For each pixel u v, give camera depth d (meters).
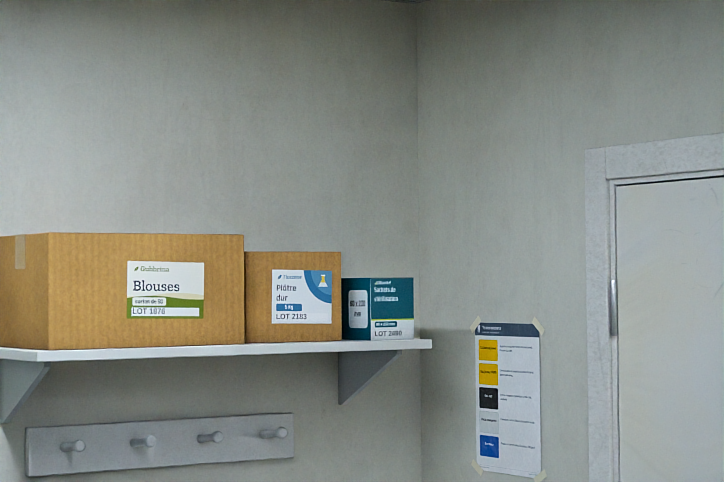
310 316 3.022
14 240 2.840
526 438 3.110
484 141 3.240
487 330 3.221
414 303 3.428
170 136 3.139
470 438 3.273
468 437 3.279
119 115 3.084
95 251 2.761
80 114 3.042
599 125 2.938
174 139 3.144
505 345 3.170
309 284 3.024
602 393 2.903
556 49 3.046
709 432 2.689
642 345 2.832
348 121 3.355
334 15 3.345
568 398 3.007
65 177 3.022
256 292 2.973
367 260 3.369
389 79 3.412
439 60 3.379
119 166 3.081
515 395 3.141
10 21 2.975
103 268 2.768
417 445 3.420
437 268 3.379
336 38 3.346
